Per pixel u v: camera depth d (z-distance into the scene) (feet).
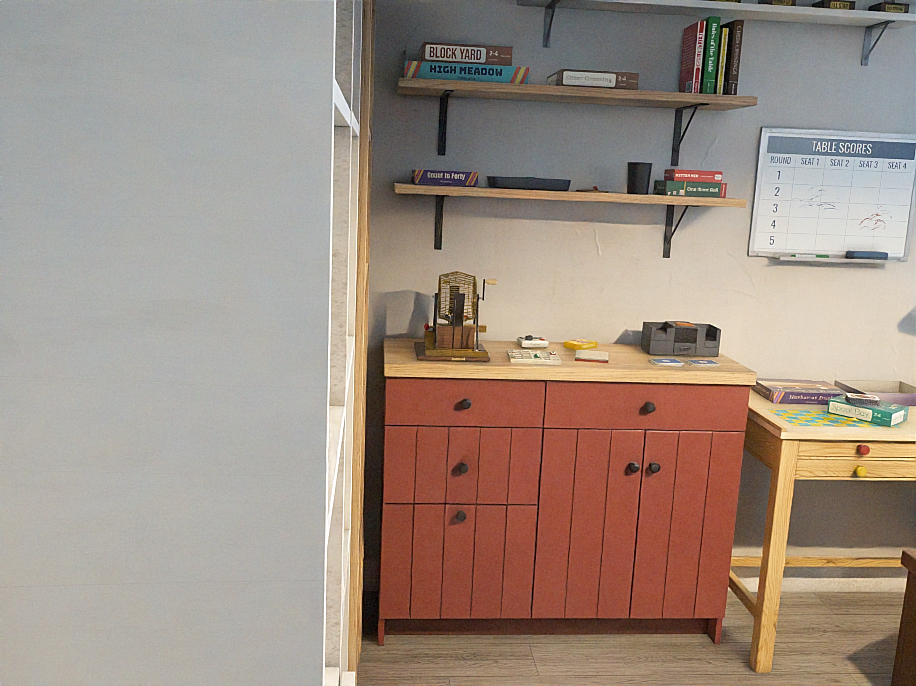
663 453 8.728
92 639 2.289
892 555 10.616
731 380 8.571
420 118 9.178
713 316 9.854
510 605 8.905
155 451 2.208
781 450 8.320
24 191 2.063
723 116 9.435
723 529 8.940
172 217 2.102
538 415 8.544
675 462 8.757
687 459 8.761
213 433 2.211
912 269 9.942
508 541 8.770
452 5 8.990
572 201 9.476
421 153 9.247
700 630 9.451
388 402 8.395
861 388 9.971
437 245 9.433
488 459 8.588
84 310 2.127
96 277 2.114
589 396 8.550
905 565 5.591
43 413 2.166
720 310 9.847
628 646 9.148
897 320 10.045
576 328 9.749
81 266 2.107
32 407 2.161
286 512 2.267
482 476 8.616
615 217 9.548
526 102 9.236
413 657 8.763
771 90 9.425
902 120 9.605
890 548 10.595
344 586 4.560
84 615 2.275
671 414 8.656
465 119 9.218
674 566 8.974
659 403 8.624
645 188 8.889
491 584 8.844
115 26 2.011
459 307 8.517
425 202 9.348
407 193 8.479
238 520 2.260
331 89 2.076
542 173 9.392
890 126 9.607
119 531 2.240
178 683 2.333
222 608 2.303
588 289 9.676
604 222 9.548
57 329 2.130
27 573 2.241
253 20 2.033
